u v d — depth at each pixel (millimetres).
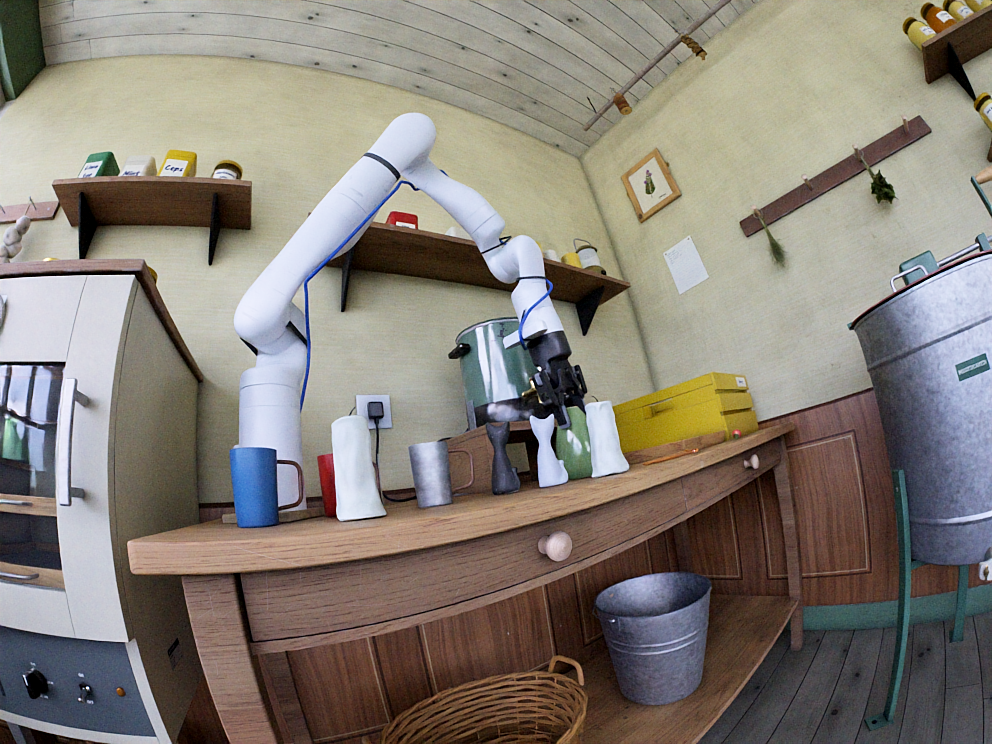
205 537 221
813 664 645
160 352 405
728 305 1212
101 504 219
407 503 658
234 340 719
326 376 819
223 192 652
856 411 813
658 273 1479
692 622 603
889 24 393
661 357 1479
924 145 489
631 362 1466
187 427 549
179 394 504
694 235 1315
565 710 541
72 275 242
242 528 308
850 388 833
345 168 1015
